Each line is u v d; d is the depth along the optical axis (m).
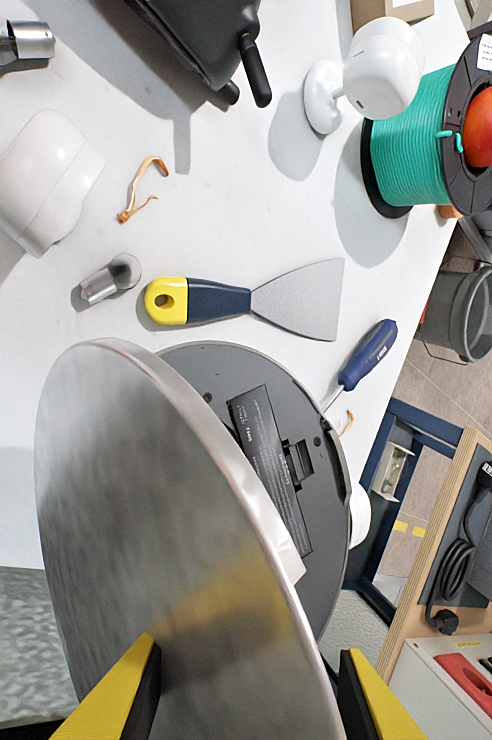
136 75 0.265
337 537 0.167
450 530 0.531
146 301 0.290
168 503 0.067
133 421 0.073
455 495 0.521
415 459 1.074
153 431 0.068
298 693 0.052
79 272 0.271
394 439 1.030
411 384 1.830
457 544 0.539
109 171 0.268
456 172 0.341
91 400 0.085
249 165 0.328
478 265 1.952
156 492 0.070
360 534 0.365
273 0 0.310
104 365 0.079
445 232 0.511
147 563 0.075
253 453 0.160
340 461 0.167
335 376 0.446
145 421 0.070
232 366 0.161
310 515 0.165
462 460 0.521
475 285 1.406
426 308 1.567
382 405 0.511
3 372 0.257
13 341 0.257
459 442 0.531
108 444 0.081
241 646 0.059
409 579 0.527
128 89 0.264
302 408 0.168
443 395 2.025
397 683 0.514
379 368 0.491
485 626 0.713
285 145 0.344
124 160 0.272
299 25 0.327
